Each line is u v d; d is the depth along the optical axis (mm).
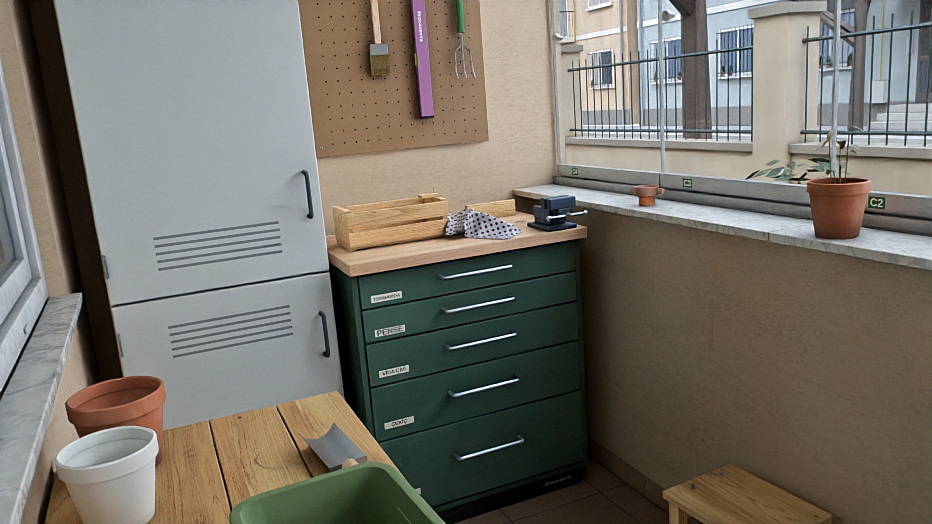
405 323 2090
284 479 1081
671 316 2123
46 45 2043
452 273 2126
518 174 2726
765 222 1736
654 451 2304
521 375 2283
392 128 2477
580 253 2523
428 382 2152
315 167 1991
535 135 2729
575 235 2245
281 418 1320
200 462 1155
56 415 1341
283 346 2036
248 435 1240
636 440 2387
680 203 2106
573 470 2480
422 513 785
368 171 2486
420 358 2128
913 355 1450
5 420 1012
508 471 2322
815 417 1698
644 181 2304
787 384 1760
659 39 2146
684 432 2151
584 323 2570
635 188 2103
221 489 1066
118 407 1073
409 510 818
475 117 2597
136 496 964
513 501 2398
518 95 2673
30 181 1693
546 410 2344
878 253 1387
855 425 1601
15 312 1378
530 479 2387
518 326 2249
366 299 2030
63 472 929
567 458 2411
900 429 1502
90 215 2158
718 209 1960
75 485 933
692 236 1988
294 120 1948
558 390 2351
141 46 1770
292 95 1935
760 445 1875
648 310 2220
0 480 837
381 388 2092
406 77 2468
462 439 2232
